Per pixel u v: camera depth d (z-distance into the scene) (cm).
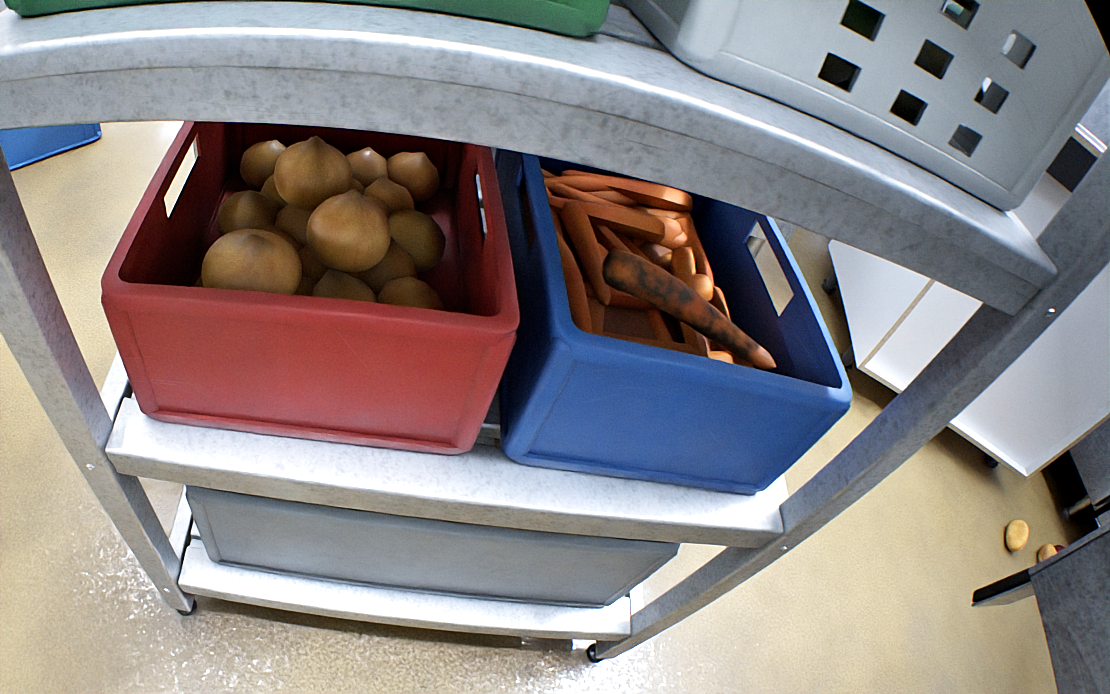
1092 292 46.2
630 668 81.5
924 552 83.2
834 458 36.2
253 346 41.4
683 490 45.1
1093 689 12.2
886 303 92.0
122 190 153.5
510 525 48.6
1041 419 69.1
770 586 85.7
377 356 40.2
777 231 42.8
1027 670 60.2
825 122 18.3
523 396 44.1
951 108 14.3
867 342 98.4
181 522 84.0
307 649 87.6
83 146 169.2
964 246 16.2
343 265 46.0
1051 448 69.4
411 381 41.7
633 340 47.2
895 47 13.9
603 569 62.6
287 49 20.1
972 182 16.1
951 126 15.0
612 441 42.8
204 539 72.3
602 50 19.4
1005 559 76.9
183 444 49.7
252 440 49.7
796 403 33.5
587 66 18.2
